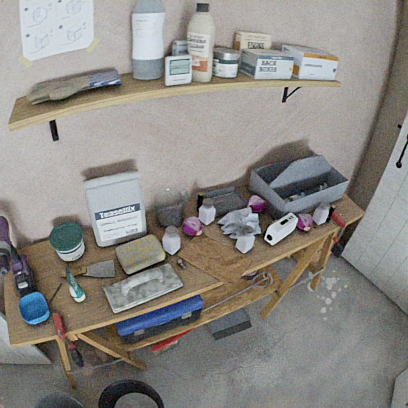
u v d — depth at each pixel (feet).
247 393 4.029
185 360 4.494
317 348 4.663
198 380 4.210
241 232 3.302
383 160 5.407
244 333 4.957
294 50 2.720
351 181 6.268
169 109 3.077
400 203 4.645
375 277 5.662
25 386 3.555
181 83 2.309
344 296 5.570
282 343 4.786
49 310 2.551
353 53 3.702
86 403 3.613
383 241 5.247
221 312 4.439
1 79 1.958
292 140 4.338
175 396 3.949
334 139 4.867
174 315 3.836
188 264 3.188
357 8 3.118
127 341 3.800
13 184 2.673
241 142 3.880
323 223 3.802
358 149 5.534
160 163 3.491
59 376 3.901
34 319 2.417
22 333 2.278
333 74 2.996
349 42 3.518
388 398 3.553
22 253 2.822
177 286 2.916
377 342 4.612
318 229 3.708
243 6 2.583
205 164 3.837
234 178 4.270
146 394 3.709
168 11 2.326
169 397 3.925
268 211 3.913
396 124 4.809
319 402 3.784
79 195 3.212
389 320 4.989
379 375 4.011
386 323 4.940
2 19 1.595
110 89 2.199
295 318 5.201
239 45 2.731
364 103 4.642
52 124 2.350
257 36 2.723
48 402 3.053
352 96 4.350
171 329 4.155
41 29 1.875
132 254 3.033
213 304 4.548
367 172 5.932
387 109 4.904
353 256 6.095
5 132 2.295
